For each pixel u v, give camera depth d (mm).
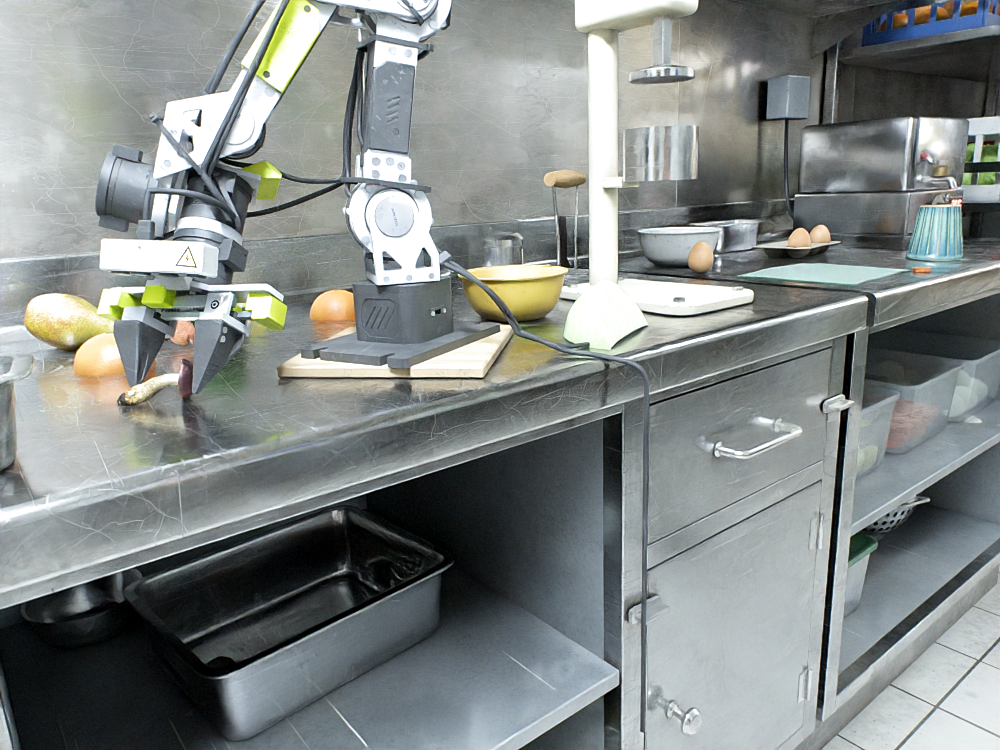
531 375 658
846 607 1448
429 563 950
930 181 1525
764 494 981
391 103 670
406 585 862
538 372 667
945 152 1590
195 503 479
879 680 1496
